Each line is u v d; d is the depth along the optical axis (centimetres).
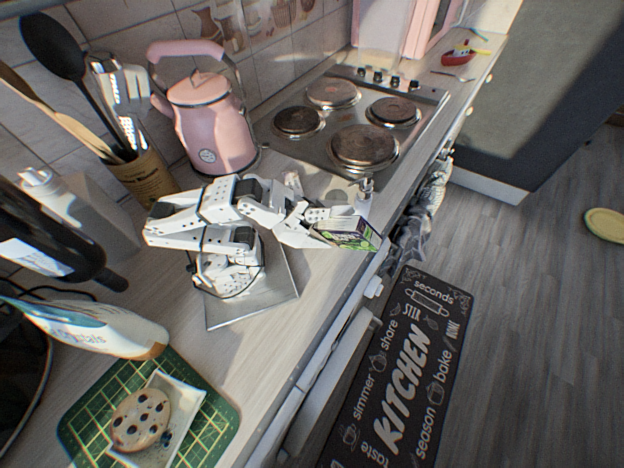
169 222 31.5
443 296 137.7
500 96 136.1
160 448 35.5
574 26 105.5
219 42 68.2
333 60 110.1
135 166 51.6
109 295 50.2
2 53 40.2
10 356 35.4
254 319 46.2
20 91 38.9
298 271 51.5
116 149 56.0
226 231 37.9
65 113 49.4
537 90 125.9
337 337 53.9
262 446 41.0
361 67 95.8
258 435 36.7
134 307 48.5
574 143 131.8
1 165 45.5
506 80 130.1
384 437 104.4
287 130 76.8
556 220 164.5
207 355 43.0
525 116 135.8
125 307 48.6
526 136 141.8
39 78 44.6
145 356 39.9
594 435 102.4
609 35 102.0
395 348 123.7
